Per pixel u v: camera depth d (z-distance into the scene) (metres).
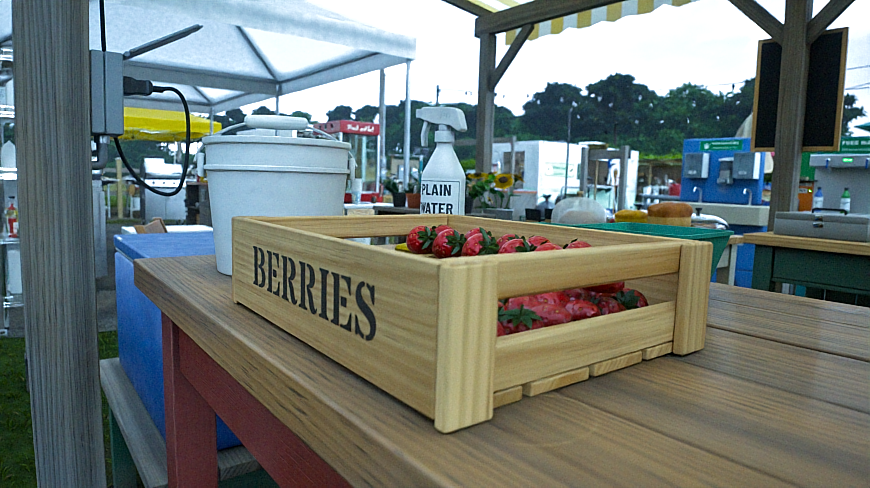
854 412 0.307
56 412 0.774
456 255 0.551
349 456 0.289
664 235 0.558
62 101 0.741
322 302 0.370
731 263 2.503
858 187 4.395
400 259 0.292
